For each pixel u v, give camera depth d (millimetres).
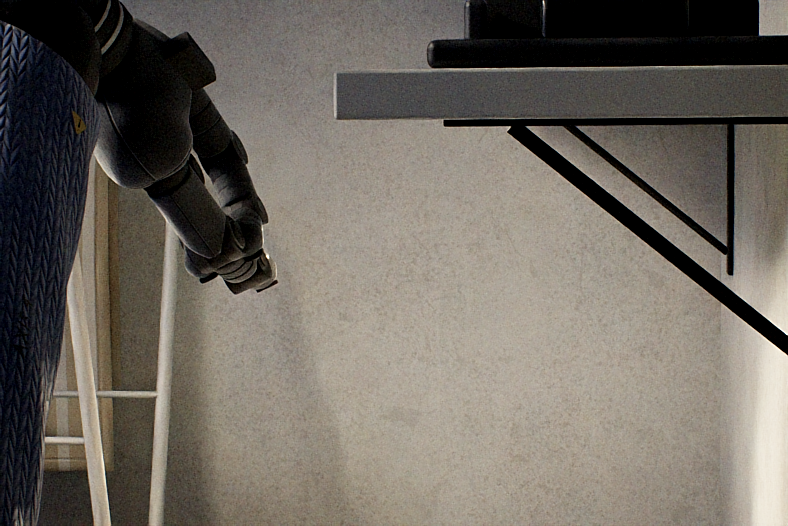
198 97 1173
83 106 926
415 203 1993
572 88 767
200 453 2035
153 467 1850
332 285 2008
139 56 1092
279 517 2032
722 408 1947
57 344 845
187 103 1120
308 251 2007
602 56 785
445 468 2011
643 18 797
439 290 1997
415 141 1988
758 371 1515
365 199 1997
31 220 853
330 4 1985
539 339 1991
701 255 1968
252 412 2026
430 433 2009
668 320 1976
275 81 1997
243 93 2001
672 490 1989
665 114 765
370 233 2000
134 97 1086
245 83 2000
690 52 781
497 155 1981
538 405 1996
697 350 1976
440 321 1999
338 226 2002
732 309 884
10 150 869
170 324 1884
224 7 1996
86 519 2053
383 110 775
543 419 1997
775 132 1370
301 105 1996
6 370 795
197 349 2027
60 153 894
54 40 943
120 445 2043
